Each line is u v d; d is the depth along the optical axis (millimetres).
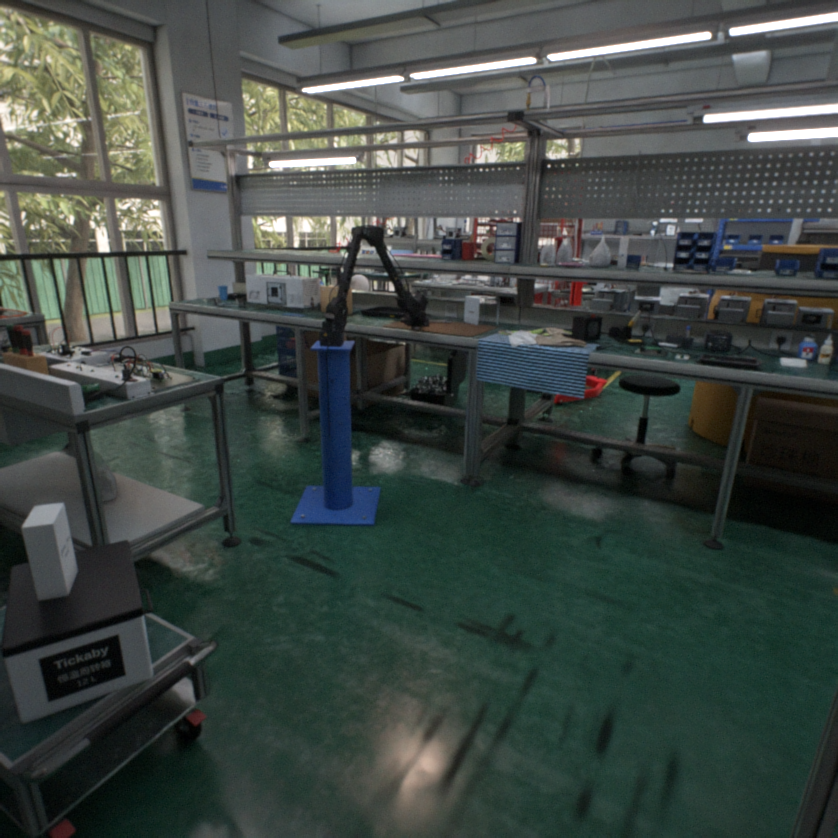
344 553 2405
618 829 1320
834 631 1990
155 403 2003
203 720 1588
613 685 1733
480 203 3339
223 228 5405
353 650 1856
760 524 2707
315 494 2900
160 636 1476
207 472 3169
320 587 2176
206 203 5196
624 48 4204
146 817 1330
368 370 4263
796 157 2503
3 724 1215
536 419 4149
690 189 2737
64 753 1098
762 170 2576
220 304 3781
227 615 2013
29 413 1927
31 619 1235
